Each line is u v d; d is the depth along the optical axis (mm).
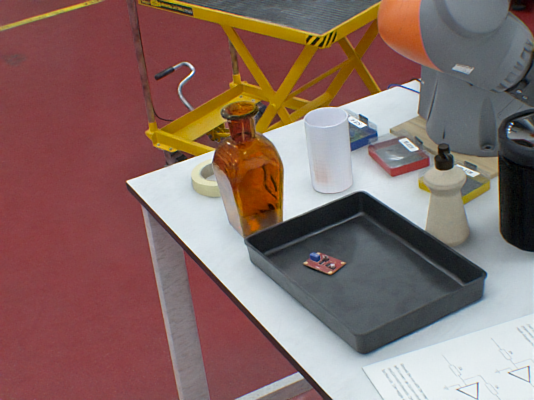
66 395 2987
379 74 4356
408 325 1796
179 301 2461
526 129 1930
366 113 2448
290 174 2270
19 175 4016
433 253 1955
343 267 1978
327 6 3270
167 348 3103
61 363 3101
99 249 3556
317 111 2182
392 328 1780
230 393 2918
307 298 1864
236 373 2982
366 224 2083
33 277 3468
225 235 2111
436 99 2277
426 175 1958
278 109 3415
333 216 2088
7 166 4083
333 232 2073
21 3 5437
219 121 3940
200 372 2564
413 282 1919
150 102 3803
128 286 3370
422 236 1969
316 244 2047
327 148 2138
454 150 2240
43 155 4121
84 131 4242
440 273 1931
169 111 4299
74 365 3088
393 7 1614
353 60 3630
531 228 1925
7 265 3540
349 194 2092
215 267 2028
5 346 3194
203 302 3260
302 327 1856
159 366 3042
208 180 2235
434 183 1938
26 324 3270
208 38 4831
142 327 3194
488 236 2010
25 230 3702
